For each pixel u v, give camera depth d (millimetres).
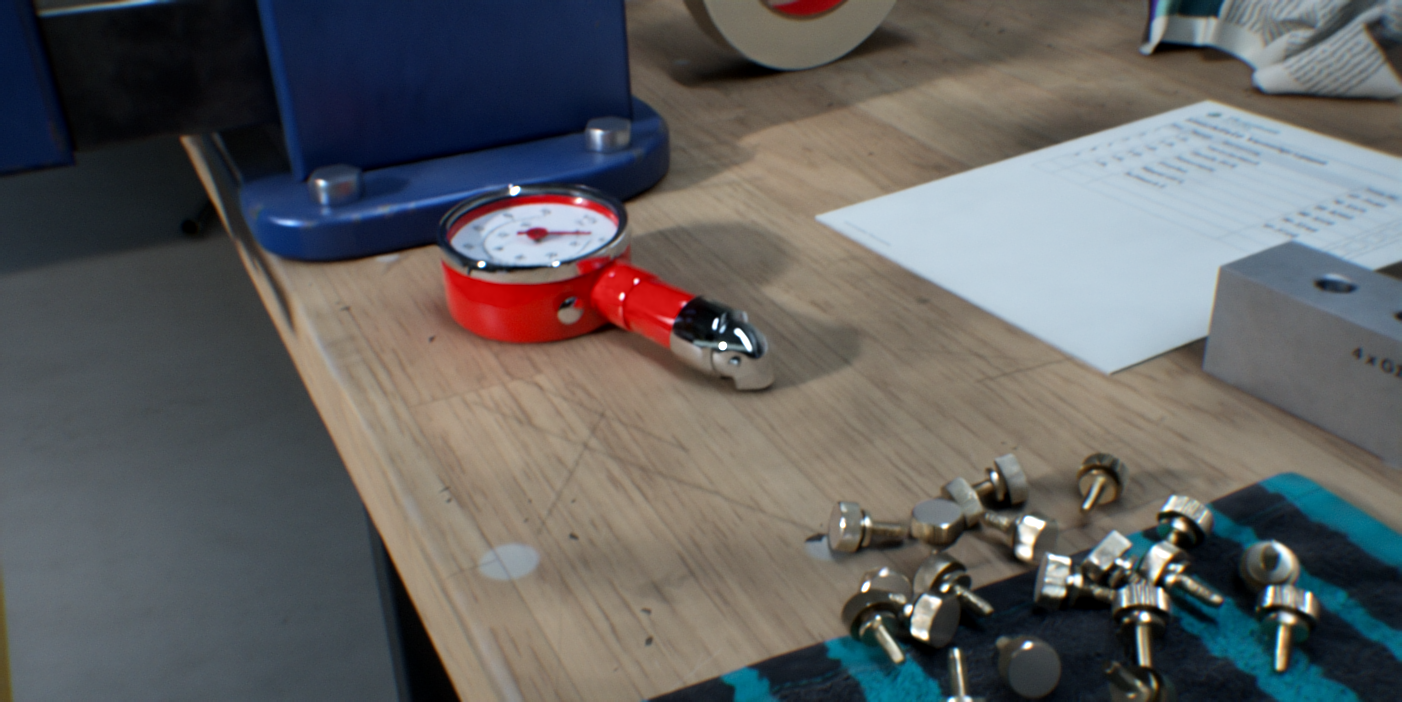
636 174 545
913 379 419
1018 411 401
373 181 523
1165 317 447
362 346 448
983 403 406
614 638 320
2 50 463
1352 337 373
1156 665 302
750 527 356
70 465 2038
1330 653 304
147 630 1709
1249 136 583
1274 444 383
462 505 368
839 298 468
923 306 461
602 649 317
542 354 440
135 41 494
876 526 344
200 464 2028
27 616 1742
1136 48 697
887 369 425
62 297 2523
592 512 364
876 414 402
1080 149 578
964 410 403
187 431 2109
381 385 426
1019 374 420
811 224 523
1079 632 311
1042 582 312
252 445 2069
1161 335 437
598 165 534
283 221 497
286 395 2195
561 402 414
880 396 411
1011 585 326
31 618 1738
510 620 327
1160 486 367
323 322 464
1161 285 467
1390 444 373
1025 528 334
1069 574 315
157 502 1948
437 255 508
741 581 337
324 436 2084
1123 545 314
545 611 329
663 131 566
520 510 366
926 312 457
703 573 340
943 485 351
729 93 660
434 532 358
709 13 647
